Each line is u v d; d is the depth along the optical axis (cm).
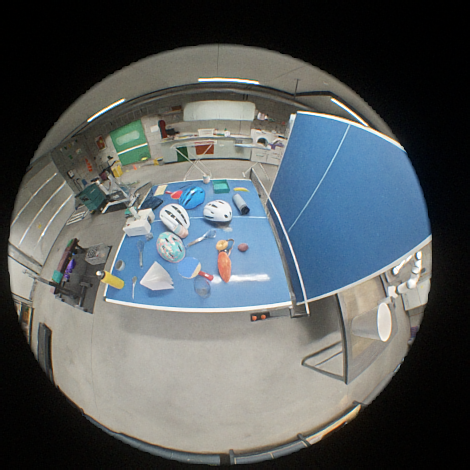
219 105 207.5
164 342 112.6
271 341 114.3
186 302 68.2
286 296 69.5
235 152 341.1
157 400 71.3
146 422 46.9
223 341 116.4
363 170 29.6
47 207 141.8
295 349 106.2
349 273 49.4
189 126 282.9
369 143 18.1
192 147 318.6
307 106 154.0
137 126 235.6
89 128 140.0
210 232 92.3
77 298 123.5
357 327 48.3
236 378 93.5
